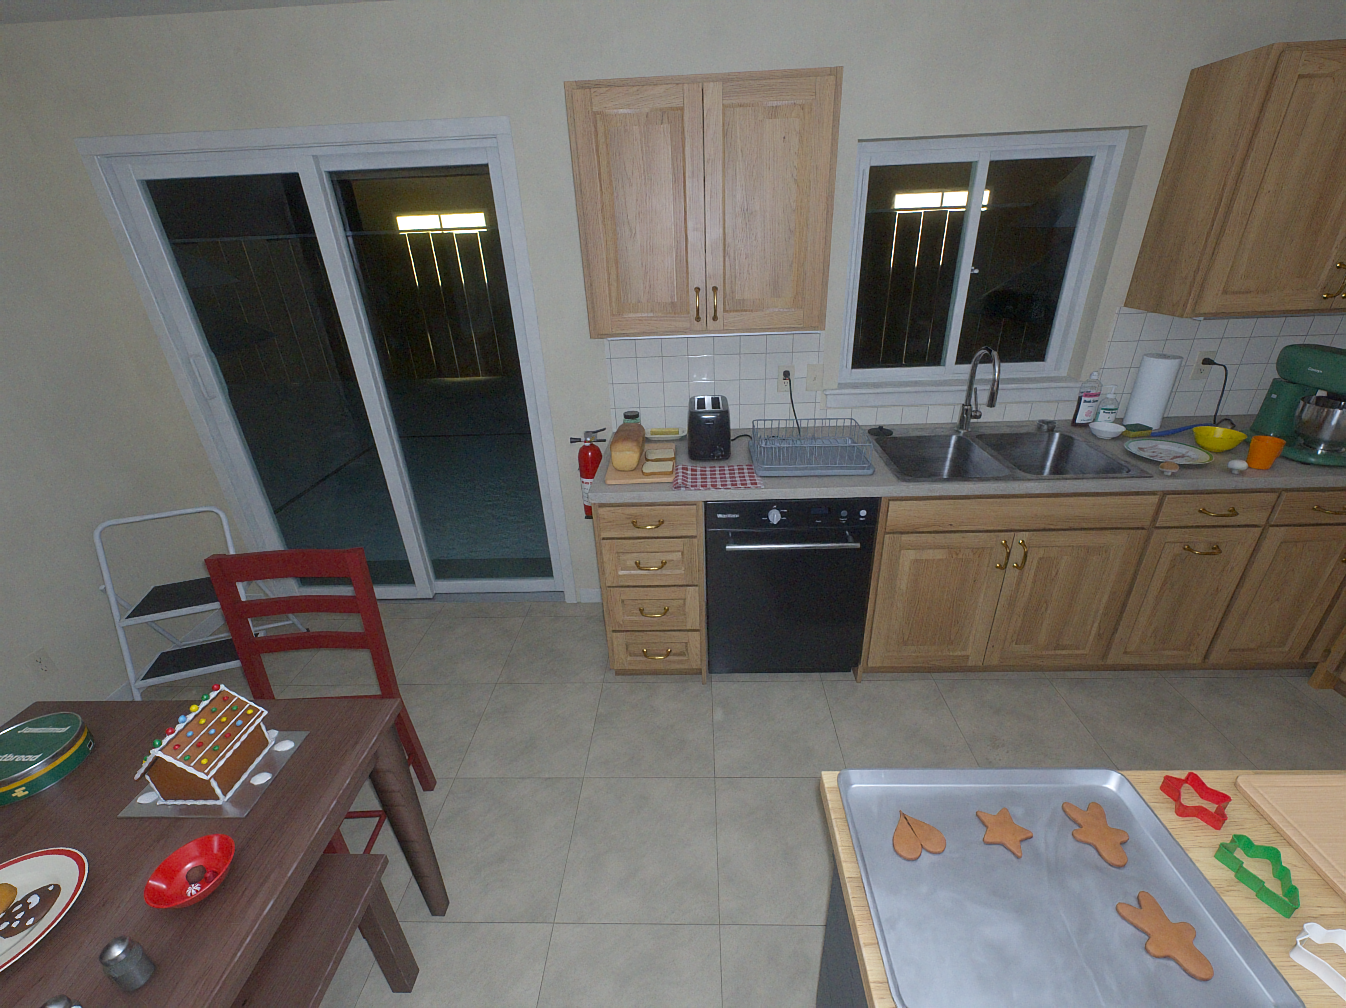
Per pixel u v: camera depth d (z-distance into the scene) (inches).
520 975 57.29
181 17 75.66
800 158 69.60
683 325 78.44
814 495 75.16
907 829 32.15
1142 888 29.18
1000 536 77.72
